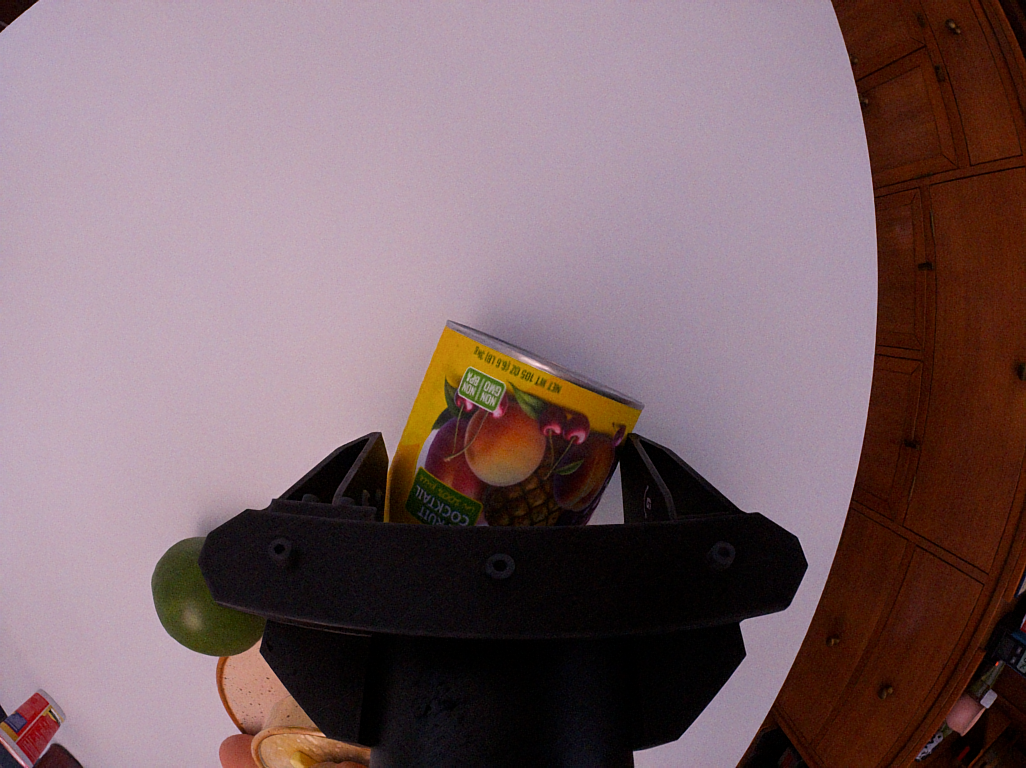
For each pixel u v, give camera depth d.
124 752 0.229
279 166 0.177
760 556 0.068
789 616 0.233
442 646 0.073
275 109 0.172
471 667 0.069
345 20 0.167
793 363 0.207
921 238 0.581
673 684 0.077
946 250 0.519
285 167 0.178
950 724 0.333
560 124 0.184
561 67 0.179
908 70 0.483
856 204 0.197
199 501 0.197
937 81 0.418
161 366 0.186
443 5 0.170
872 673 0.588
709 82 0.183
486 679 0.067
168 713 0.219
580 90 0.181
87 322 0.177
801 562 0.066
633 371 0.202
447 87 0.178
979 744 0.361
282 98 0.172
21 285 0.167
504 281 0.193
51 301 0.172
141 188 0.170
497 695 0.065
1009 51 0.208
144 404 0.187
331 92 0.173
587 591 0.065
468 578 0.067
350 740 0.067
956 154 0.438
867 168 0.195
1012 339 0.382
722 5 0.176
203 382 0.189
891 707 0.493
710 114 0.186
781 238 0.198
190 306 0.183
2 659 0.206
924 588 0.525
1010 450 0.380
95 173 0.164
